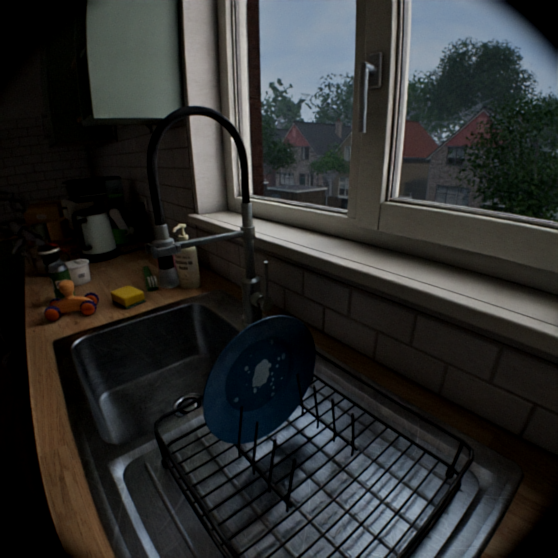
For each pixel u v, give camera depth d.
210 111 0.573
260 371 0.449
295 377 0.495
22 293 2.061
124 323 0.815
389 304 0.596
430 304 0.498
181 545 0.333
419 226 0.620
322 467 0.418
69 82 1.587
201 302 0.931
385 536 0.343
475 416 0.511
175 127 1.112
